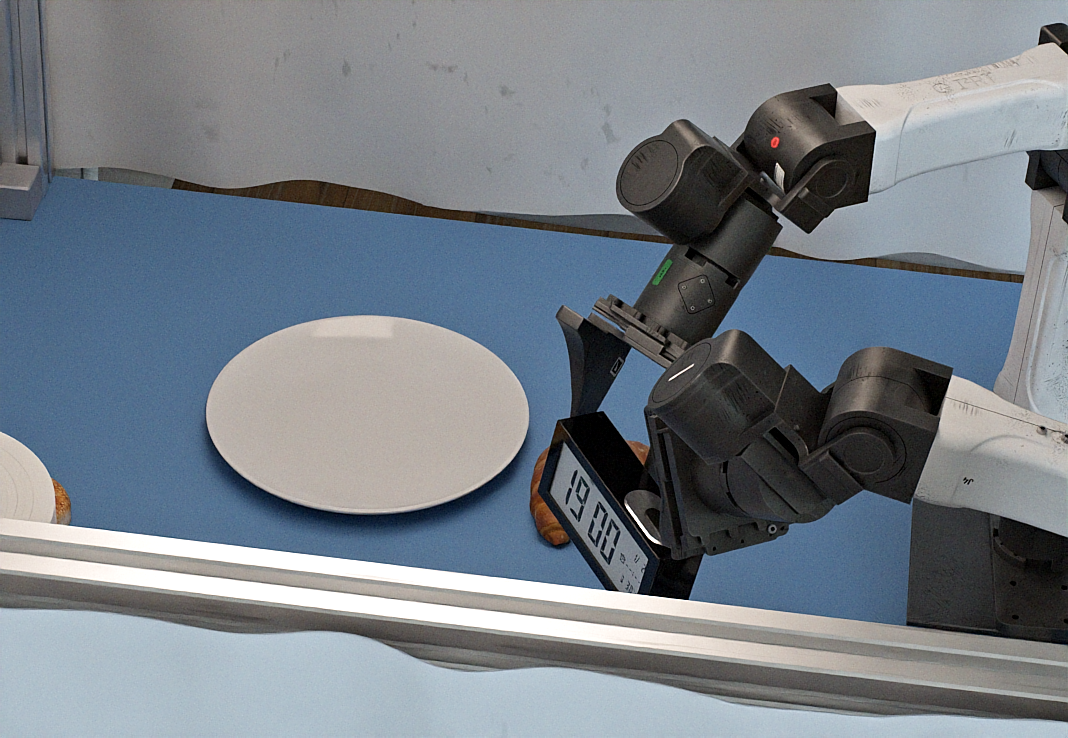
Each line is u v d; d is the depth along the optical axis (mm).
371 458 2573
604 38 2782
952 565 2449
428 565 2476
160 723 1498
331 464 2564
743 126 2803
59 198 2872
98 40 2839
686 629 1480
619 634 1465
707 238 2100
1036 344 2306
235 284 2775
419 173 2873
